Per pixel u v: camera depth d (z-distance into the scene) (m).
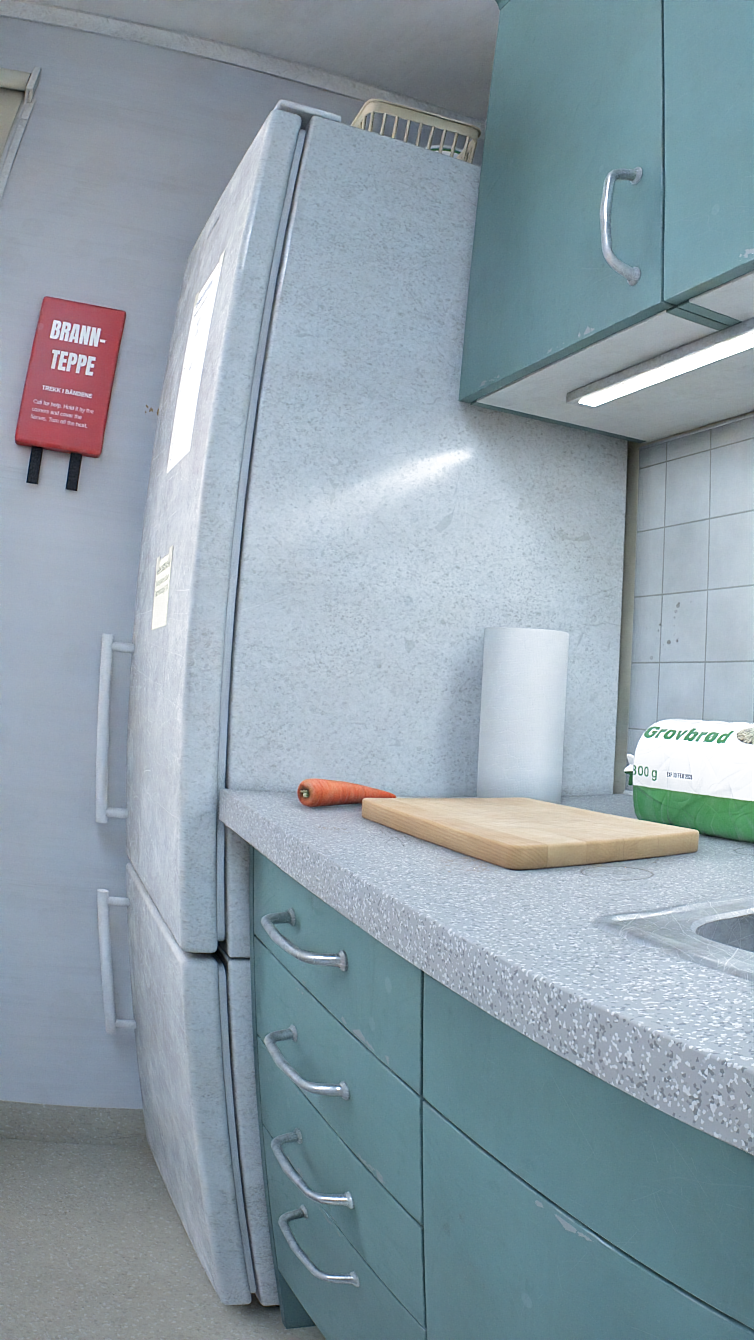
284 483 1.167
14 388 1.528
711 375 1.143
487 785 1.162
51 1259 0.878
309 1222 0.805
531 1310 0.446
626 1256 0.392
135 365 1.674
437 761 1.231
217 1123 0.958
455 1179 0.552
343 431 1.221
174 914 1.033
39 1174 1.140
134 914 1.365
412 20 1.768
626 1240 0.394
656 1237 0.377
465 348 1.311
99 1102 1.371
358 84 1.988
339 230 1.252
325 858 0.715
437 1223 0.565
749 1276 0.319
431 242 1.332
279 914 0.880
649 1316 0.361
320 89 1.965
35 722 1.474
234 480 1.130
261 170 1.195
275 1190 0.915
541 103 1.240
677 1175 0.378
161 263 1.722
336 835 0.828
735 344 0.993
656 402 1.263
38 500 1.536
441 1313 0.539
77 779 1.502
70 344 1.563
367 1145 0.686
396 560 1.240
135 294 1.685
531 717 1.165
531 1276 0.455
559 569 1.380
